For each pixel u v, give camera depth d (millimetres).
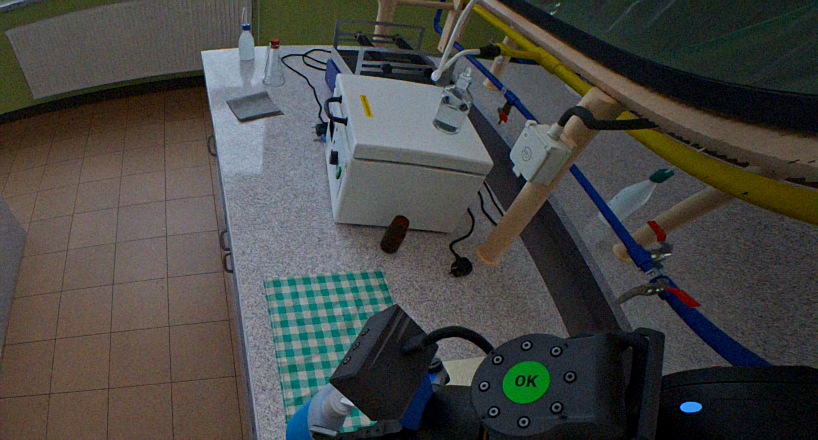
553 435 128
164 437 1579
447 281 786
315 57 1269
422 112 707
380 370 222
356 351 239
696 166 485
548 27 468
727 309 688
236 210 918
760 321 668
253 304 797
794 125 304
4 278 1911
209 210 2116
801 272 717
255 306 794
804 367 107
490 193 892
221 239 1154
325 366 723
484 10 824
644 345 114
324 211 897
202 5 2065
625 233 592
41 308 1919
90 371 1739
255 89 1171
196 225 2073
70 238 2116
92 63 2381
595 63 418
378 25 1004
